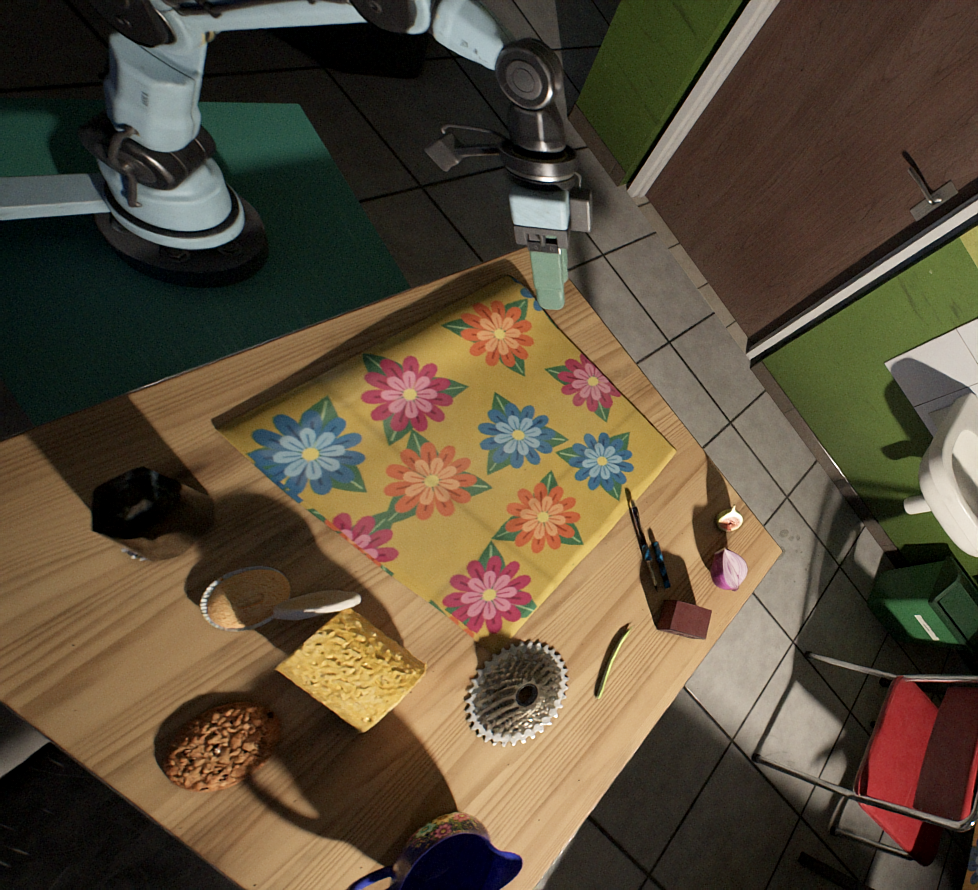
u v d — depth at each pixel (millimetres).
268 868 559
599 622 844
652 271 2036
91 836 658
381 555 690
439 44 1738
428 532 730
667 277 2075
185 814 535
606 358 985
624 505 923
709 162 1860
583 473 892
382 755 640
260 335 764
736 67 1615
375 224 1464
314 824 589
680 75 1638
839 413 2093
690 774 1588
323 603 600
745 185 1833
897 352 1783
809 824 1795
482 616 743
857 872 1862
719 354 2134
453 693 700
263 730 575
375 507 700
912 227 1600
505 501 803
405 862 566
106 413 577
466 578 743
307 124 879
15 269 637
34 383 621
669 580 940
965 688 1476
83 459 558
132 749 526
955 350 1654
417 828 641
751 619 1878
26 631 506
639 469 960
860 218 1674
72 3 1195
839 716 2005
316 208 853
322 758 607
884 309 1716
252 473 637
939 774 1318
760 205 1846
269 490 642
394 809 633
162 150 573
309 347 707
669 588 936
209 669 572
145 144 559
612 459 933
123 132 538
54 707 504
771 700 1837
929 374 1756
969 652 2030
